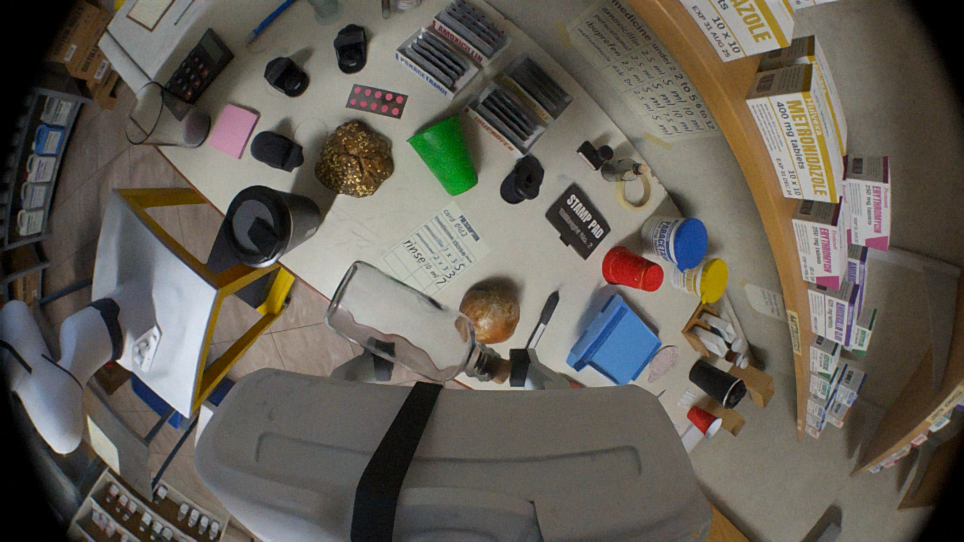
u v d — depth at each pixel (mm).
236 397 89
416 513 64
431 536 66
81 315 169
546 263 538
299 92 359
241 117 332
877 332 255
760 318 676
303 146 386
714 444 851
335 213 425
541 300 552
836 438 448
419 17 379
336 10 336
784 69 115
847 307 178
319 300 1275
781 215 179
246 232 255
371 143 392
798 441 548
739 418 775
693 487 78
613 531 68
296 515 53
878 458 161
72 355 124
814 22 102
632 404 122
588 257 559
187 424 961
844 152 124
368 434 96
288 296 1227
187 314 395
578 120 494
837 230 142
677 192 575
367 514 59
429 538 67
